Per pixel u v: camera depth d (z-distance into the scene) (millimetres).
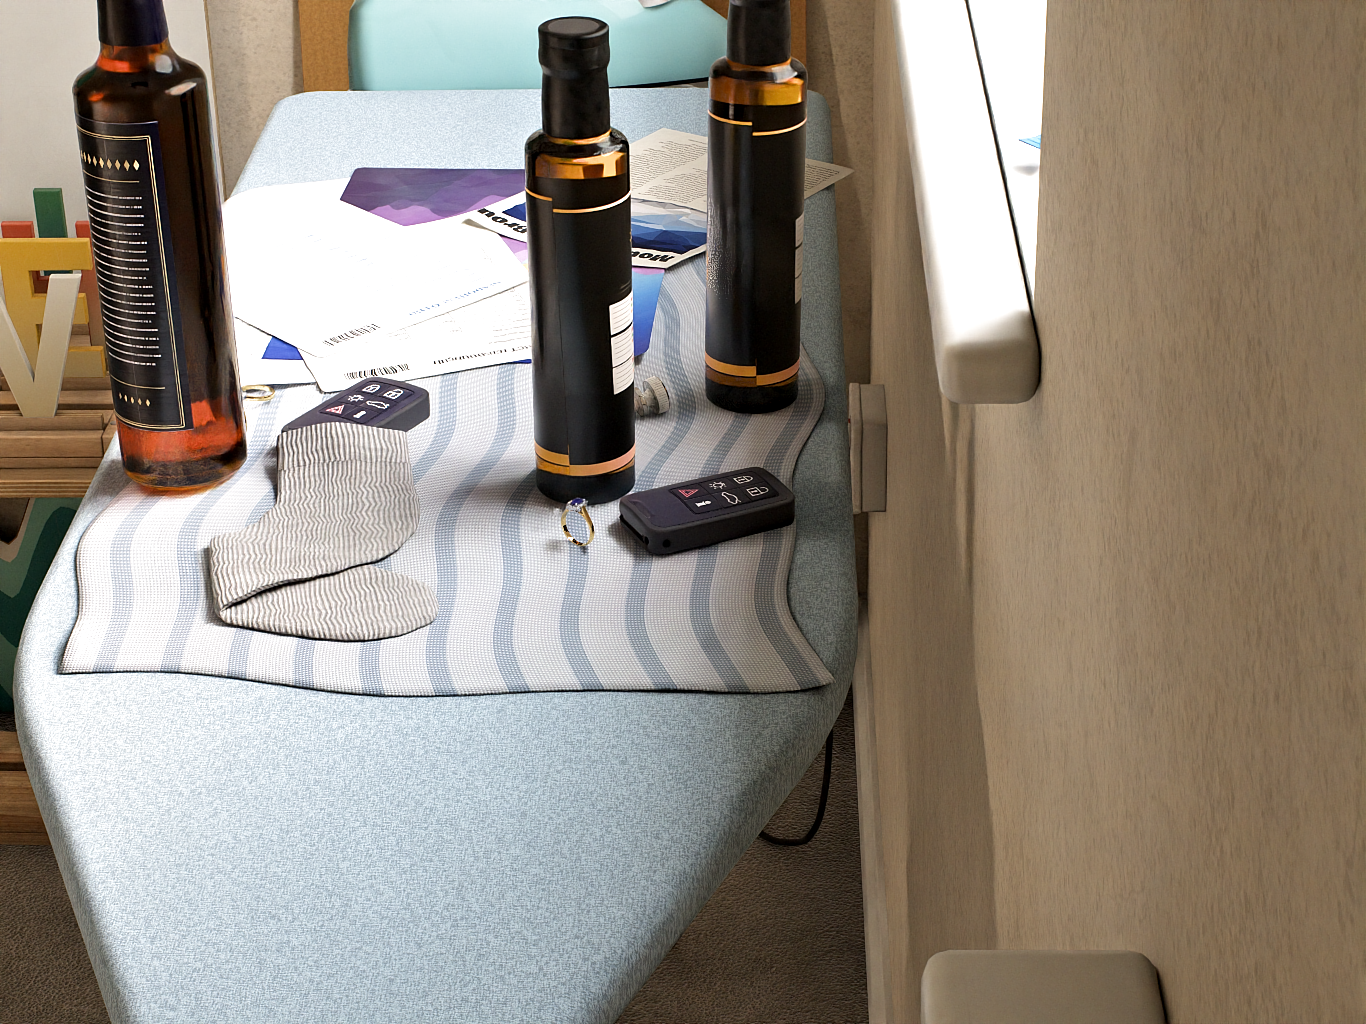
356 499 1321
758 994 2400
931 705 1642
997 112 1152
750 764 1115
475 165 1740
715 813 1084
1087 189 805
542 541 1286
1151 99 667
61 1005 2405
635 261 1582
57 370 2420
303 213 1662
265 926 1023
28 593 2808
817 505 1316
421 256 1598
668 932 1036
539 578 1255
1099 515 778
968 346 944
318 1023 971
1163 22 645
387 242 1618
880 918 2337
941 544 1534
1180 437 621
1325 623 457
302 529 1296
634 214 1649
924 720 1722
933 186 1079
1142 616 687
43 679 1185
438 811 1089
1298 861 482
